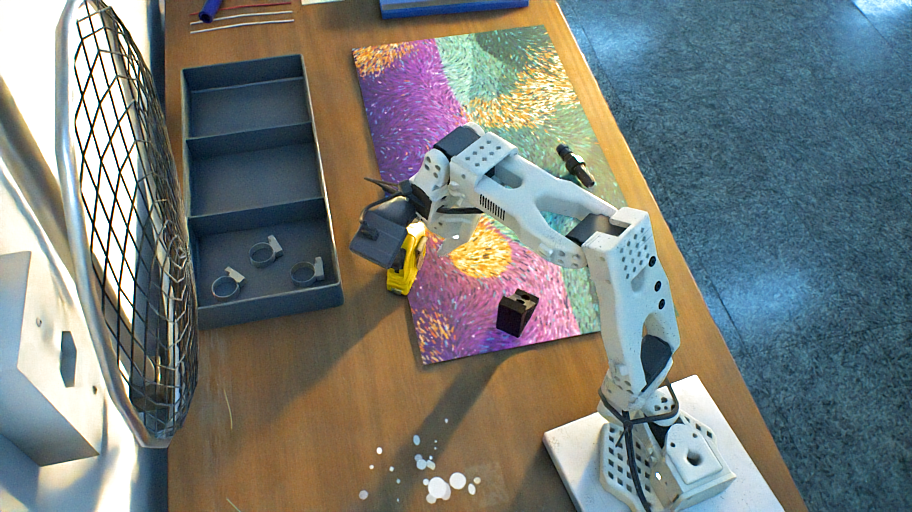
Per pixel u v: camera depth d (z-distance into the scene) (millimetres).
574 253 536
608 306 543
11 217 490
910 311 1819
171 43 1018
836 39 2423
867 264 1899
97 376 494
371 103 957
